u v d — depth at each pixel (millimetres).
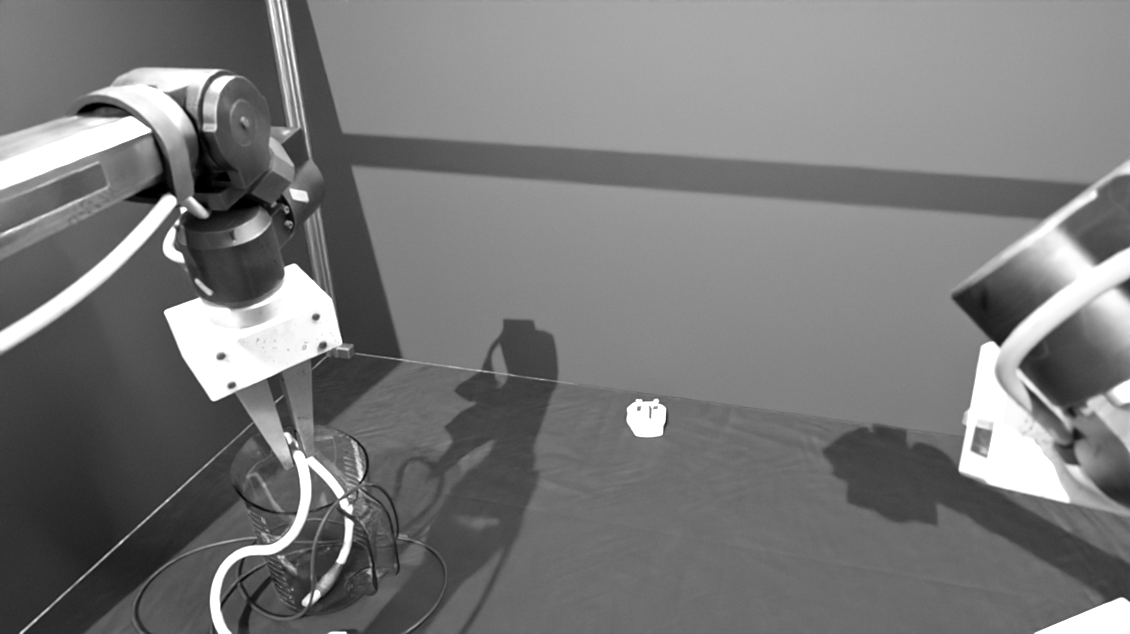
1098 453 242
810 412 954
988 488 827
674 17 775
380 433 913
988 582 700
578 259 934
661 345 963
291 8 874
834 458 875
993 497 813
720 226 868
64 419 655
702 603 675
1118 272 198
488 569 710
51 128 331
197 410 826
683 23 775
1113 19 681
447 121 892
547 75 836
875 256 839
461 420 941
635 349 975
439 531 757
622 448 890
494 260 965
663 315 941
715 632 645
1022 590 691
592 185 884
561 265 944
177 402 793
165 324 763
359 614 659
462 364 1058
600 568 713
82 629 640
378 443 894
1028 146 748
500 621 654
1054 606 674
